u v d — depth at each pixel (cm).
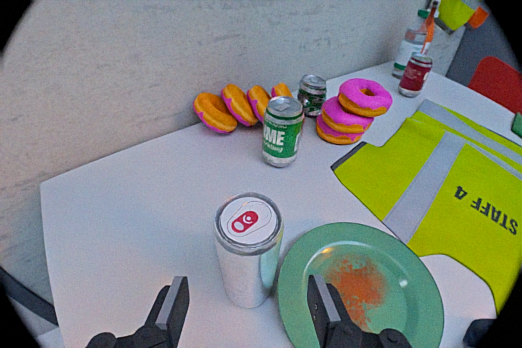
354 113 43.8
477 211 37.7
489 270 29.8
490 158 45.9
